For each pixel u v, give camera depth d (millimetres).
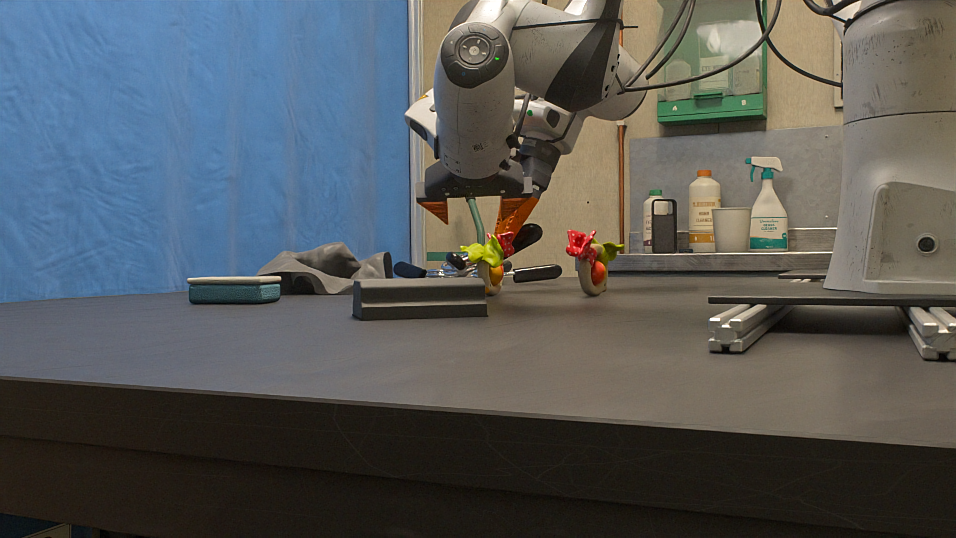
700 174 2467
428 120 1001
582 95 925
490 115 897
